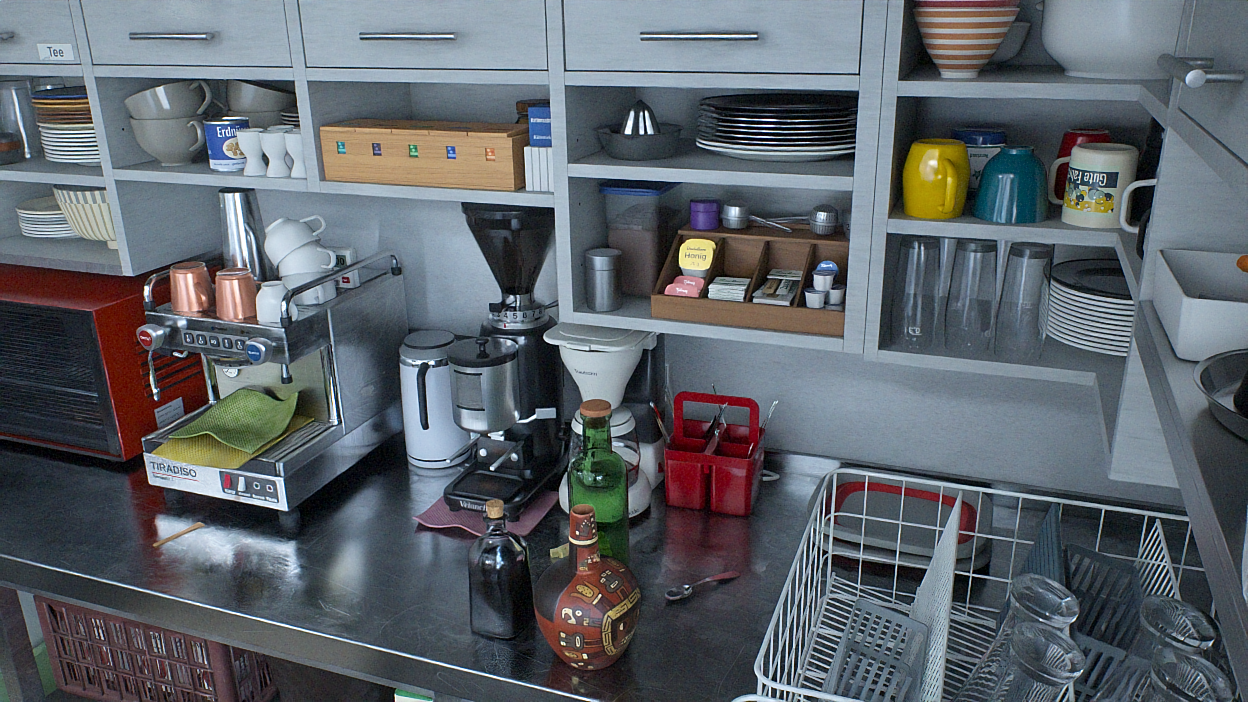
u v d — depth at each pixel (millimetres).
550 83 1417
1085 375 1287
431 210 1910
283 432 1716
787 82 1299
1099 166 1220
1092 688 1101
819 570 1363
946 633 1027
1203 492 619
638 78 1369
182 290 1670
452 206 1890
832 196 1619
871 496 1664
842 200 1616
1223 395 741
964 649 1276
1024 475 1667
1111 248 1496
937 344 1391
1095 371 1285
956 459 1700
